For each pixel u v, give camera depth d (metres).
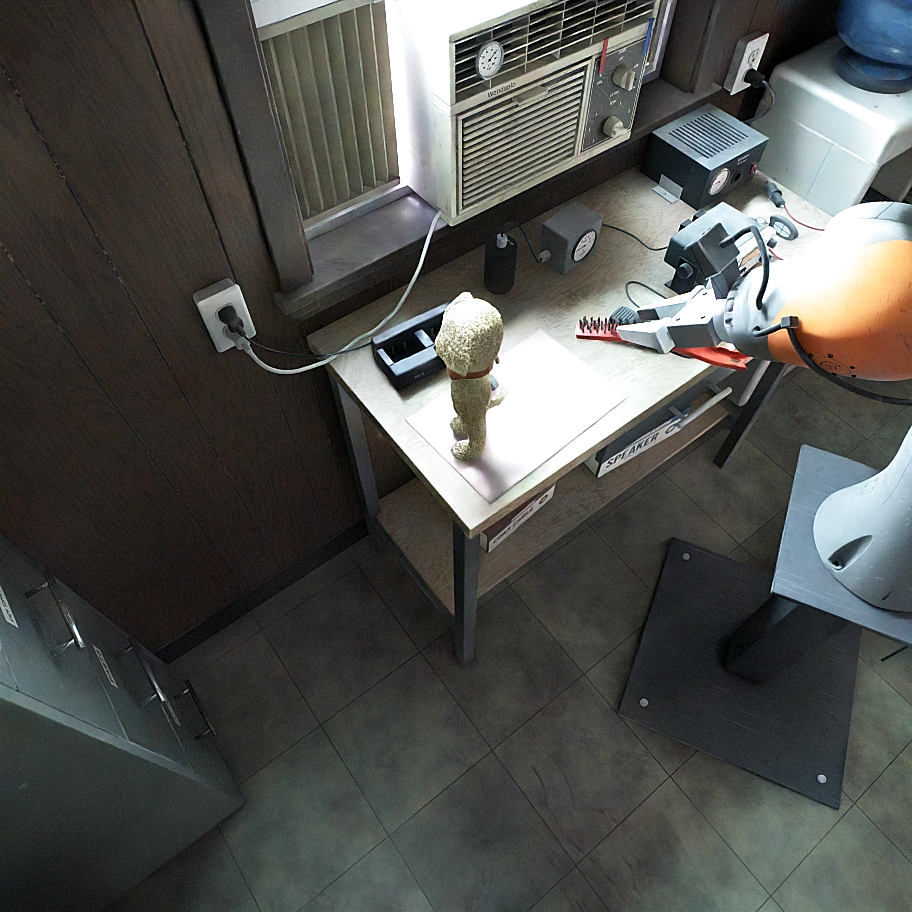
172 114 0.858
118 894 1.500
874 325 0.584
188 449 1.291
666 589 1.900
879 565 1.115
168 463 1.284
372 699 1.752
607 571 1.942
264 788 1.641
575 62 1.134
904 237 0.604
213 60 0.837
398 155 1.236
